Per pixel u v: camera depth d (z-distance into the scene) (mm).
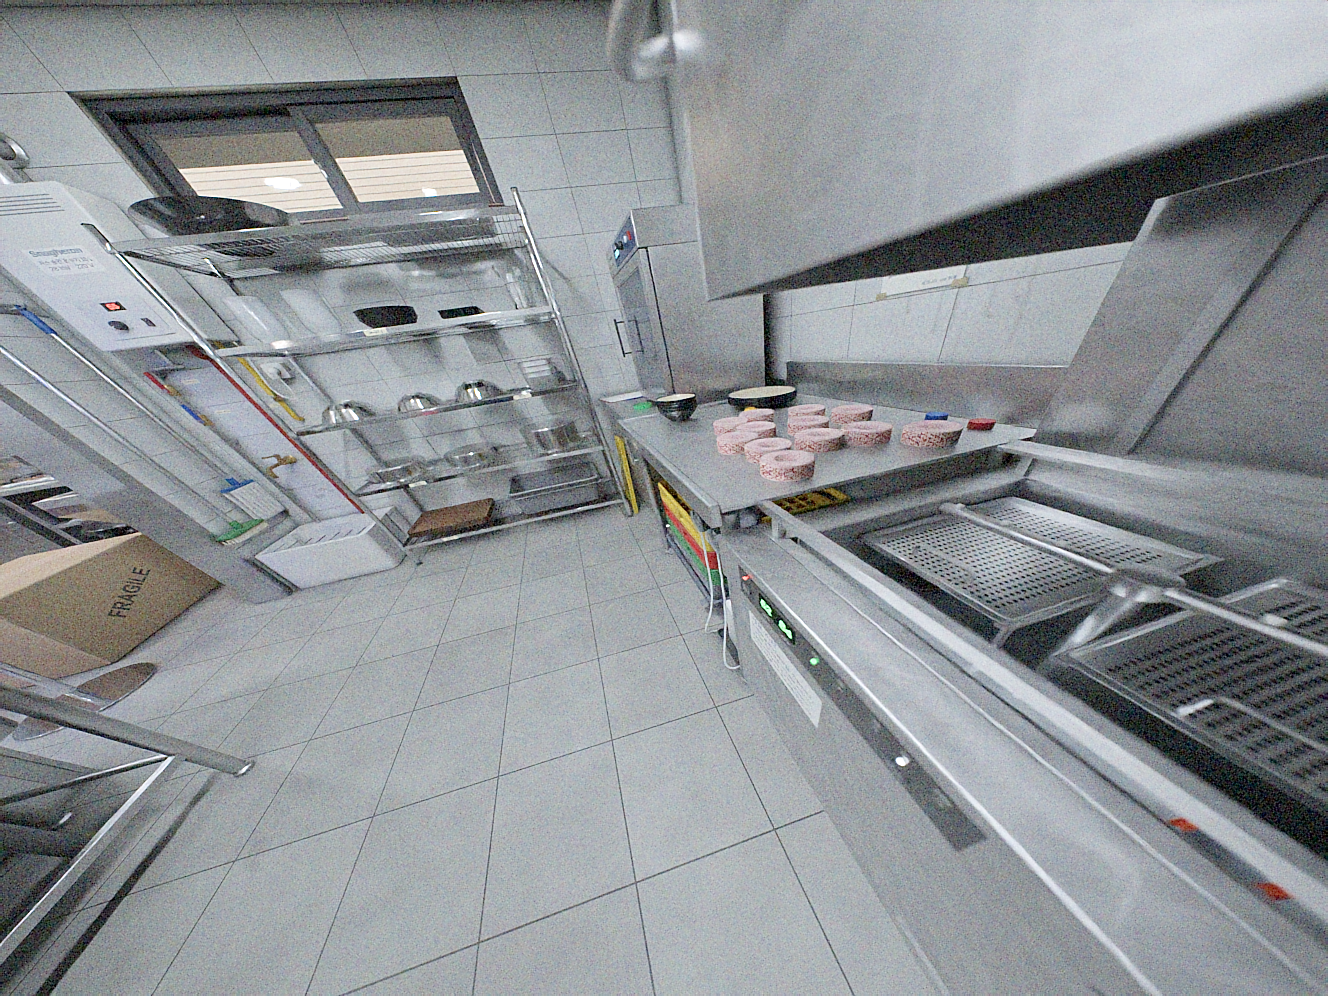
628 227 1035
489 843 774
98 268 1219
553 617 1412
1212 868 197
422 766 947
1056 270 596
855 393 1083
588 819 789
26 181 1188
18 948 726
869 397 1039
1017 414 710
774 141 215
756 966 576
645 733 944
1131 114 99
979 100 126
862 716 336
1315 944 171
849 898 629
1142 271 469
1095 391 553
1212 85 87
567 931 640
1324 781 251
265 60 1168
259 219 1162
